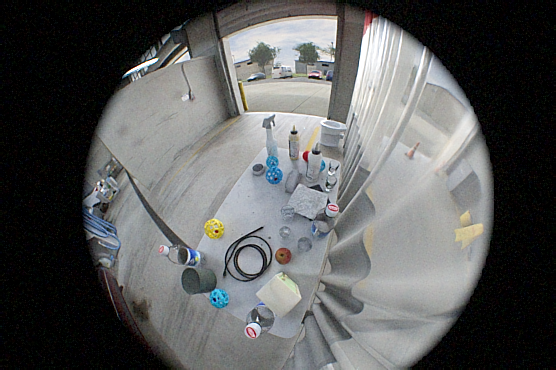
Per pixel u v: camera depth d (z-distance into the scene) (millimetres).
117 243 933
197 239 1195
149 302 633
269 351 586
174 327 559
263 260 427
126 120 658
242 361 488
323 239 468
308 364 303
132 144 984
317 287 935
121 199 1726
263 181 640
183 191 1614
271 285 217
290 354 568
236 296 354
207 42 1065
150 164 1536
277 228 501
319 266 413
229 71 1962
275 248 457
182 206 1455
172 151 1987
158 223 1301
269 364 492
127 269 778
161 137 1577
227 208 560
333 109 2331
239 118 3068
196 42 964
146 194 1680
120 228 1190
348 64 1315
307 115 2876
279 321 306
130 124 777
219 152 2092
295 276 398
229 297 350
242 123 2795
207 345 536
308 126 2464
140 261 926
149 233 1198
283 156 745
